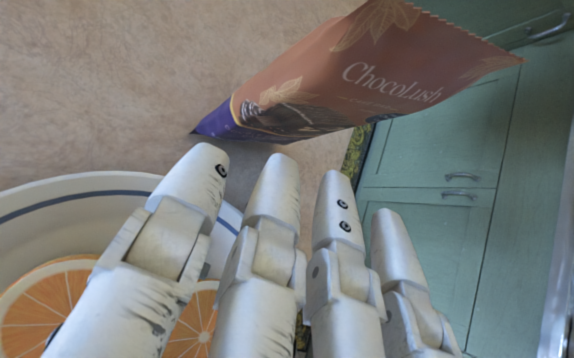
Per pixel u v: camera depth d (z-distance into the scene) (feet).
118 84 0.724
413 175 3.950
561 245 2.407
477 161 3.353
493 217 2.965
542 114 2.981
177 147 0.788
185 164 0.220
